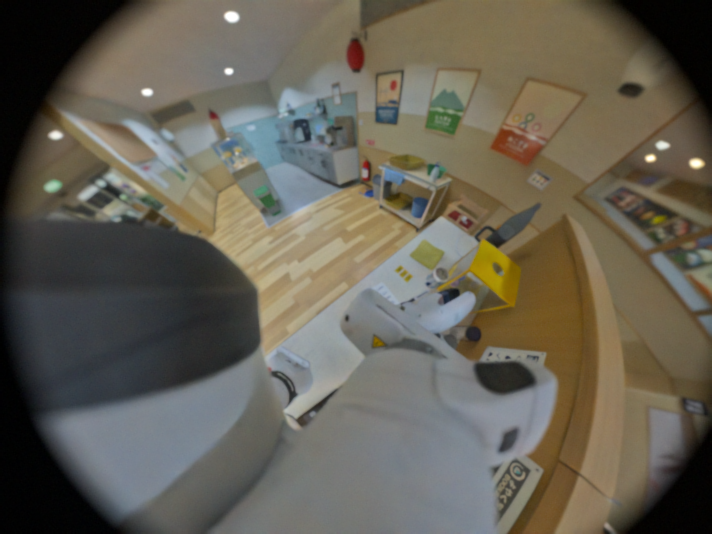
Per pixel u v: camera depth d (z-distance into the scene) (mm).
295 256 1653
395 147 1511
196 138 1559
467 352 367
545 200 718
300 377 326
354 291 549
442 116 853
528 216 924
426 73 594
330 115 1664
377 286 556
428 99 790
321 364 404
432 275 493
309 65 957
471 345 379
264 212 2181
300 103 1762
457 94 618
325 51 712
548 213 752
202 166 2118
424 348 101
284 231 1889
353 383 53
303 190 2541
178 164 1363
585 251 179
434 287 538
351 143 1851
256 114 2133
